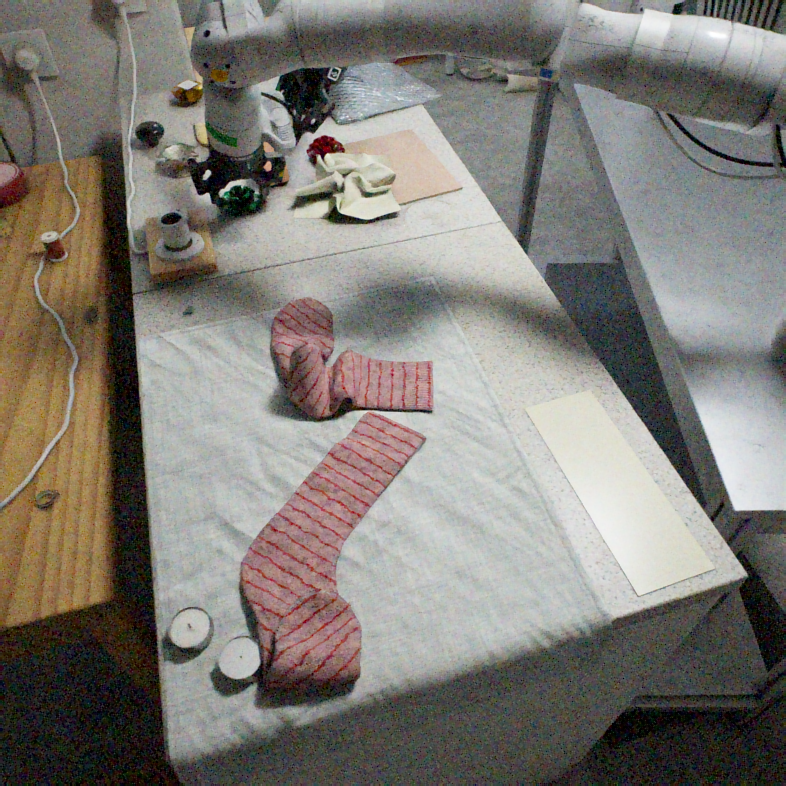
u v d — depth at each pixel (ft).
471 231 3.282
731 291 3.031
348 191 3.362
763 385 2.663
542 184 8.513
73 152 4.617
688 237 3.295
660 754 4.264
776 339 2.768
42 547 2.566
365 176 3.489
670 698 4.051
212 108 2.652
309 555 2.135
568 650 2.010
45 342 3.296
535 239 7.773
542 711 2.639
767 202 3.478
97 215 3.992
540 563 2.132
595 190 8.406
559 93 10.106
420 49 2.197
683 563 2.122
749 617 4.812
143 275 3.106
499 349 2.756
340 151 3.766
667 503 2.265
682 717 4.395
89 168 4.337
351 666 1.846
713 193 3.538
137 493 5.609
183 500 2.307
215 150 2.908
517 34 2.083
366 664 1.927
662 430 4.914
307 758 1.999
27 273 3.648
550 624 1.991
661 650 2.469
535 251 7.627
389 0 2.170
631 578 2.093
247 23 2.259
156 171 3.689
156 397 2.614
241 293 3.011
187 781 1.839
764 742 4.297
